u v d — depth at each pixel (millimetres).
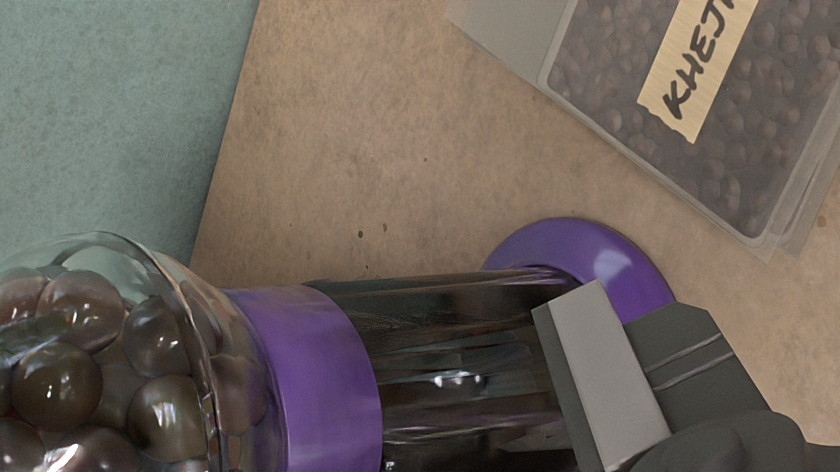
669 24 413
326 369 368
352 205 555
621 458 99
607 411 106
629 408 105
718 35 400
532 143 480
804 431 405
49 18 550
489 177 497
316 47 568
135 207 621
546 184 476
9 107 560
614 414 105
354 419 369
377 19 539
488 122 496
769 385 413
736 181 398
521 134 484
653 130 419
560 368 117
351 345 377
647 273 438
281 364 360
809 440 403
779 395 410
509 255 475
